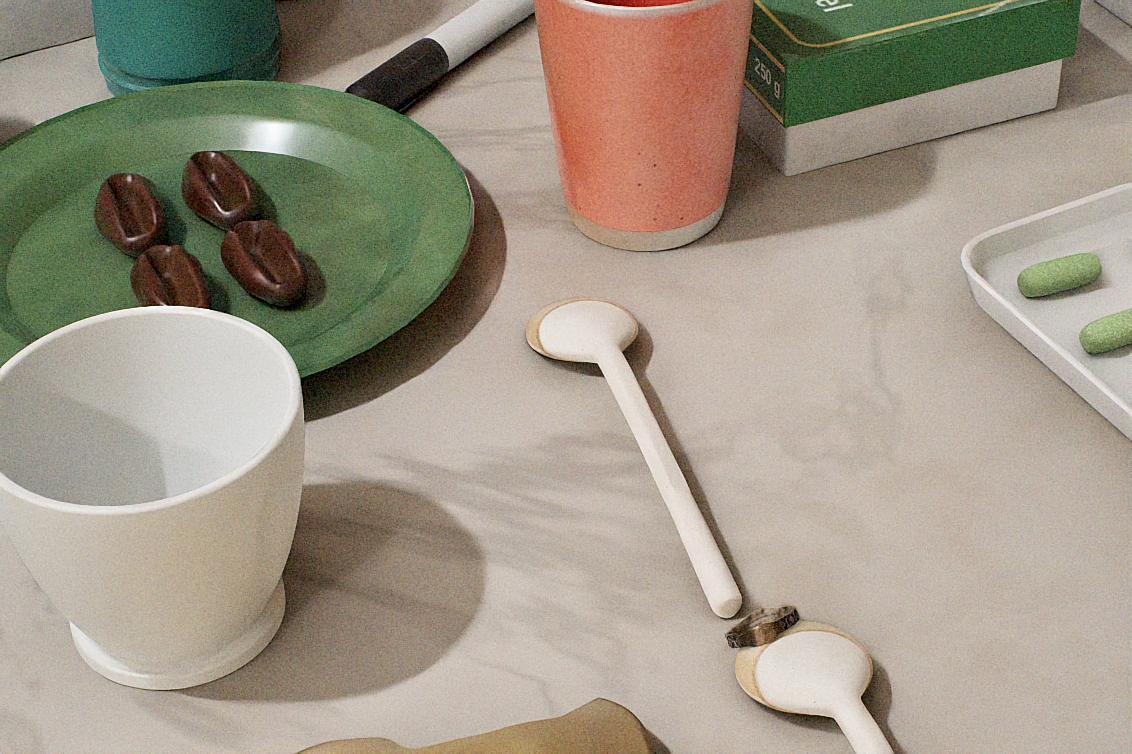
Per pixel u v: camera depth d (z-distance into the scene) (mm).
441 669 614
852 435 690
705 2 704
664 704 601
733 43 726
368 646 622
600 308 722
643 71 716
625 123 732
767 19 799
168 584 571
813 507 663
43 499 554
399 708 603
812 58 777
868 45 784
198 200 781
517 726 547
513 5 894
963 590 633
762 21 798
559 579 642
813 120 794
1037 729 589
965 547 647
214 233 783
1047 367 714
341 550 655
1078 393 695
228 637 608
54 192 800
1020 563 641
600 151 745
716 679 608
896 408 700
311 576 646
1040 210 787
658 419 699
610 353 700
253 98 834
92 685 613
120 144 818
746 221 787
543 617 629
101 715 604
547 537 656
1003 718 593
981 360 718
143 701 608
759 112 816
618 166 746
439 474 681
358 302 745
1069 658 610
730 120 751
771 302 748
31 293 757
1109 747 584
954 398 703
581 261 770
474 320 745
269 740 595
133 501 644
